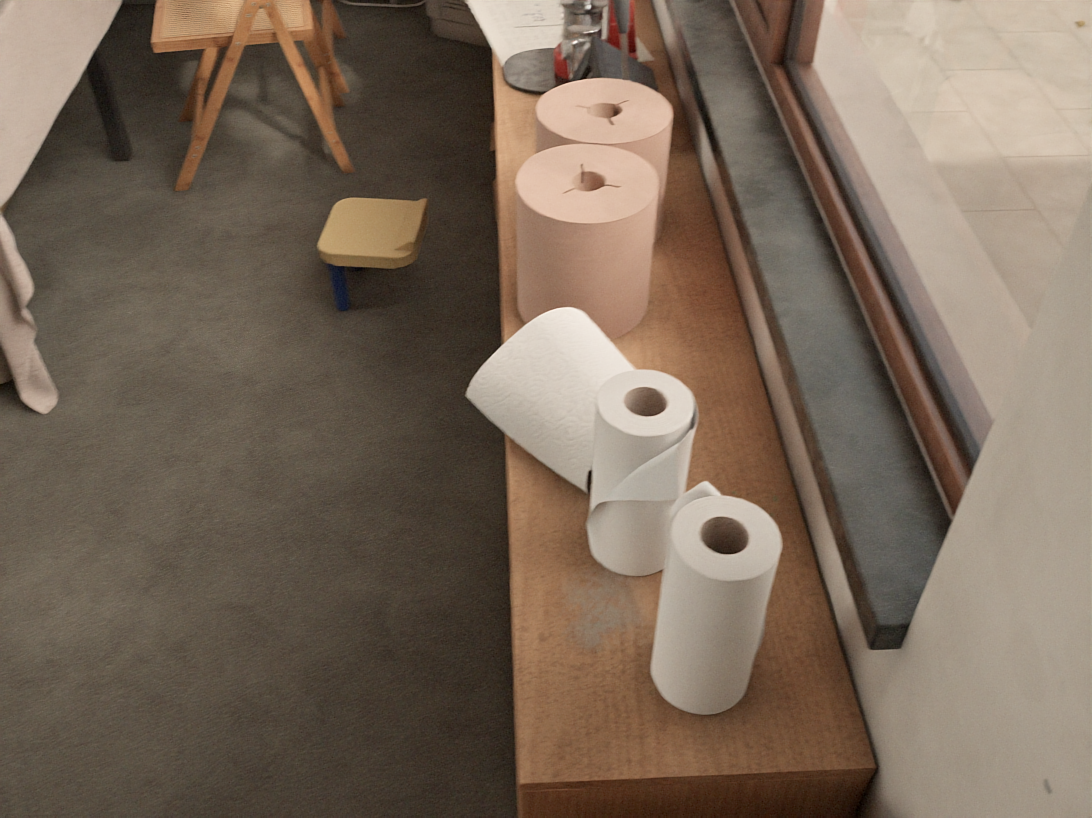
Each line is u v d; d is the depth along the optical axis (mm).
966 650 852
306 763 1908
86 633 2105
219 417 2547
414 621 2129
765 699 1113
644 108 1608
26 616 2134
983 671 823
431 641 2095
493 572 2218
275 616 2136
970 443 1066
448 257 3019
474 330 2786
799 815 1122
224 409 2567
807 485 1286
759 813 1115
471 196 3246
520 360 1356
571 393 1294
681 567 967
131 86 3746
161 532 2291
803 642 1164
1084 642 677
